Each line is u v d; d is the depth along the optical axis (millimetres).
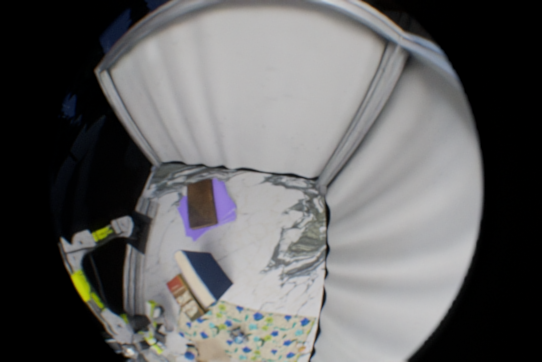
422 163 126
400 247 159
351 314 228
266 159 586
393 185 215
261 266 473
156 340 110
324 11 100
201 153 584
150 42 127
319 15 113
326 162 567
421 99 97
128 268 335
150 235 464
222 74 273
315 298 407
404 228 165
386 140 241
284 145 503
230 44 201
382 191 256
